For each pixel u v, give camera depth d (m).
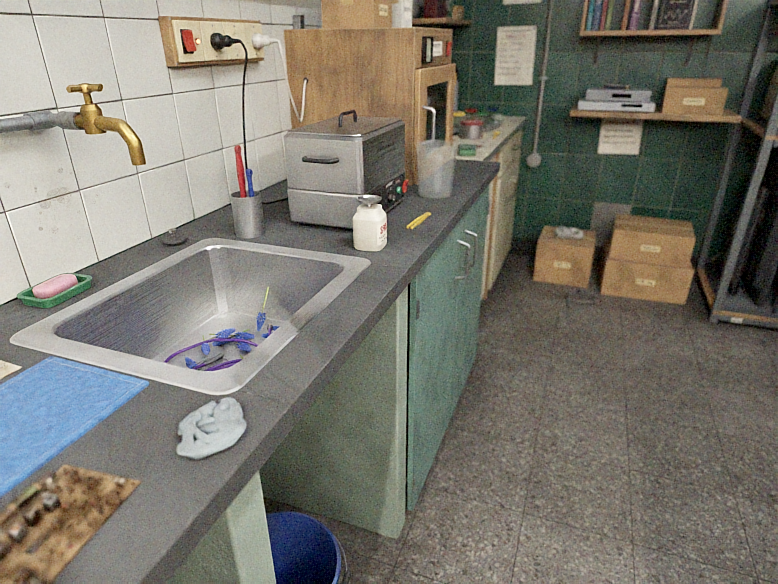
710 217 2.888
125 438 0.602
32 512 0.488
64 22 0.940
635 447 1.804
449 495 1.621
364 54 1.519
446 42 1.742
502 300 2.825
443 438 1.852
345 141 1.139
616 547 1.451
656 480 1.669
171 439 0.600
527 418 1.946
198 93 1.282
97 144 1.041
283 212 1.389
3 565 0.454
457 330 1.744
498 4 2.863
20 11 0.867
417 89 1.509
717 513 1.551
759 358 2.296
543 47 2.874
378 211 1.104
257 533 0.706
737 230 2.377
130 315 0.984
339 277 1.000
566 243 2.920
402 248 1.143
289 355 0.758
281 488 1.568
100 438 0.603
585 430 1.884
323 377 0.734
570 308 2.734
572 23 2.778
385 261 1.077
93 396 0.667
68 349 0.774
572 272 2.950
